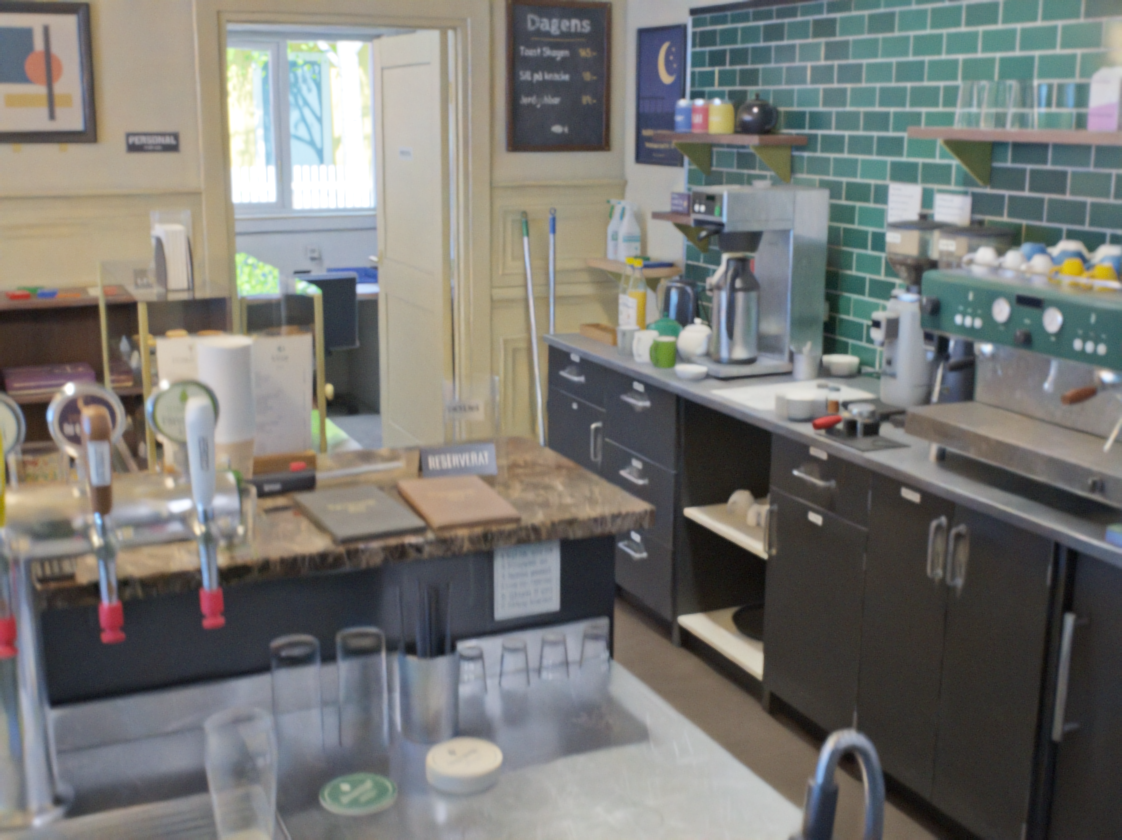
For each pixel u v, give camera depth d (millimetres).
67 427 1505
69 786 1604
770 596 3802
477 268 5542
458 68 5377
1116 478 2665
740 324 4240
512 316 5660
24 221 4776
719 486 4331
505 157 5505
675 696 4026
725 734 3779
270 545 1752
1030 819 2924
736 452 4331
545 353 5767
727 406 3890
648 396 4379
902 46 4005
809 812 1408
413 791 1617
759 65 4720
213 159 5006
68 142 4775
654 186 5511
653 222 5546
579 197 5675
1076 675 2808
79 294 4609
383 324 6476
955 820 3238
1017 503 2900
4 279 4799
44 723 1543
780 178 4596
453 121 5449
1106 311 2689
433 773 1626
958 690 3089
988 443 2998
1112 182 3323
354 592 1857
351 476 2086
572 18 5492
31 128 4724
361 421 7581
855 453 3343
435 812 1568
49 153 4776
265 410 2091
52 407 1495
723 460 4316
